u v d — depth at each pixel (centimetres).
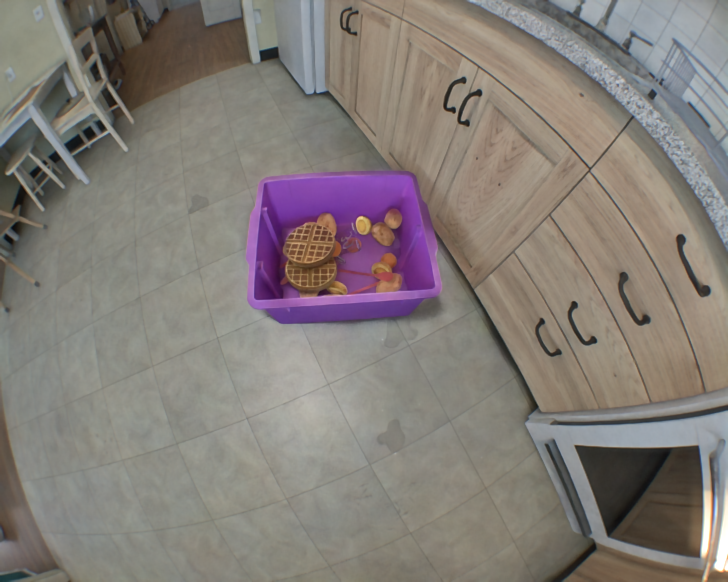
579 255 51.7
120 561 47.8
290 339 96.8
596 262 48.0
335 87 131.5
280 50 155.9
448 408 91.2
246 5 124.7
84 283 95.7
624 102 27.0
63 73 77.8
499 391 94.4
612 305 46.8
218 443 79.9
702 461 20.7
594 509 53.4
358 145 136.2
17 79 51.1
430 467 82.7
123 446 72.5
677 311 31.9
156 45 209.0
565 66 34.5
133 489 66.1
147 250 105.2
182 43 202.5
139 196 116.5
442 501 77.8
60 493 53.1
